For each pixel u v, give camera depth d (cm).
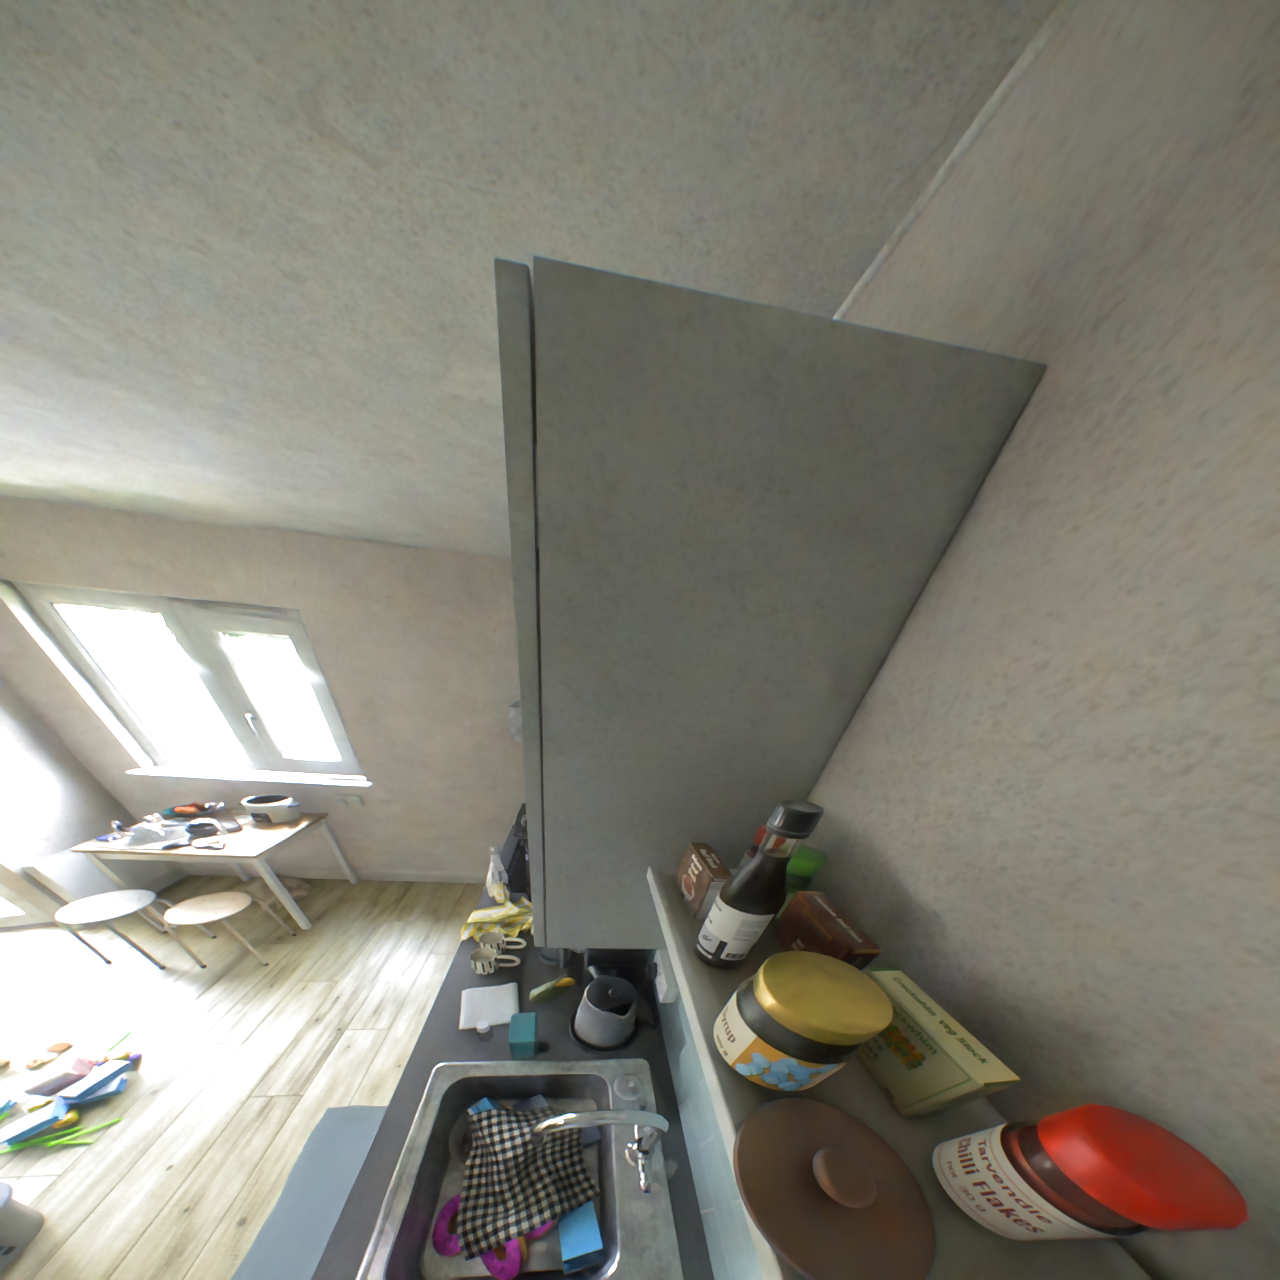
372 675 193.0
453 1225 73.4
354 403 67.4
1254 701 15.2
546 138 30.8
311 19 26.0
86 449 96.4
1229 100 16.7
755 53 25.6
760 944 35.6
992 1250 17.2
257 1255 110.6
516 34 25.8
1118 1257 17.3
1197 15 17.7
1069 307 22.0
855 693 35.9
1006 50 24.6
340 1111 146.2
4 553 153.8
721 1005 28.6
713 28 24.8
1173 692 17.3
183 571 160.8
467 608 175.6
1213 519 16.5
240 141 32.8
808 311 43.0
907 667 31.7
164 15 26.4
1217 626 16.2
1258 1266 14.5
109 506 143.7
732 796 43.4
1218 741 16.0
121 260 44.7
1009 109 25.9
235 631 181.9
